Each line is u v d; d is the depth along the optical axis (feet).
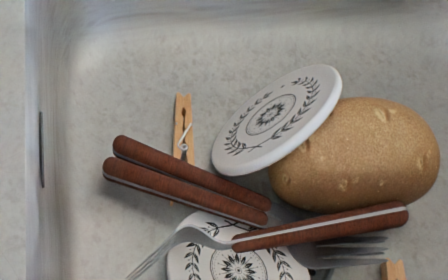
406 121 1.277
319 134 1.274
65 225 1.359
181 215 1.432
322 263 1.300
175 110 1.538
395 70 1.616
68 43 1.565
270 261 1.323
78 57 1.590
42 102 1.163
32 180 0.904
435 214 1.427
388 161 1.259
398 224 1.282
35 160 0.948
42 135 1.036
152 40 1.636
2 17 1.035
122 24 1.623
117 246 1.389
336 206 1.319
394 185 1.278
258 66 1.625
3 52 0.999
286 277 1.300
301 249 1.335
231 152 1.387
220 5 1.613
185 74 1.616
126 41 1.631
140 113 1.565
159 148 1.518
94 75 1.609
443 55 1.604
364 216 1.275
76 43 1.591
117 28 1.623
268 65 1.626
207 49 1.645
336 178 1.275
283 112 1.348
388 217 1.274
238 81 1.607
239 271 1.305
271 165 1.358
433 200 1.444
